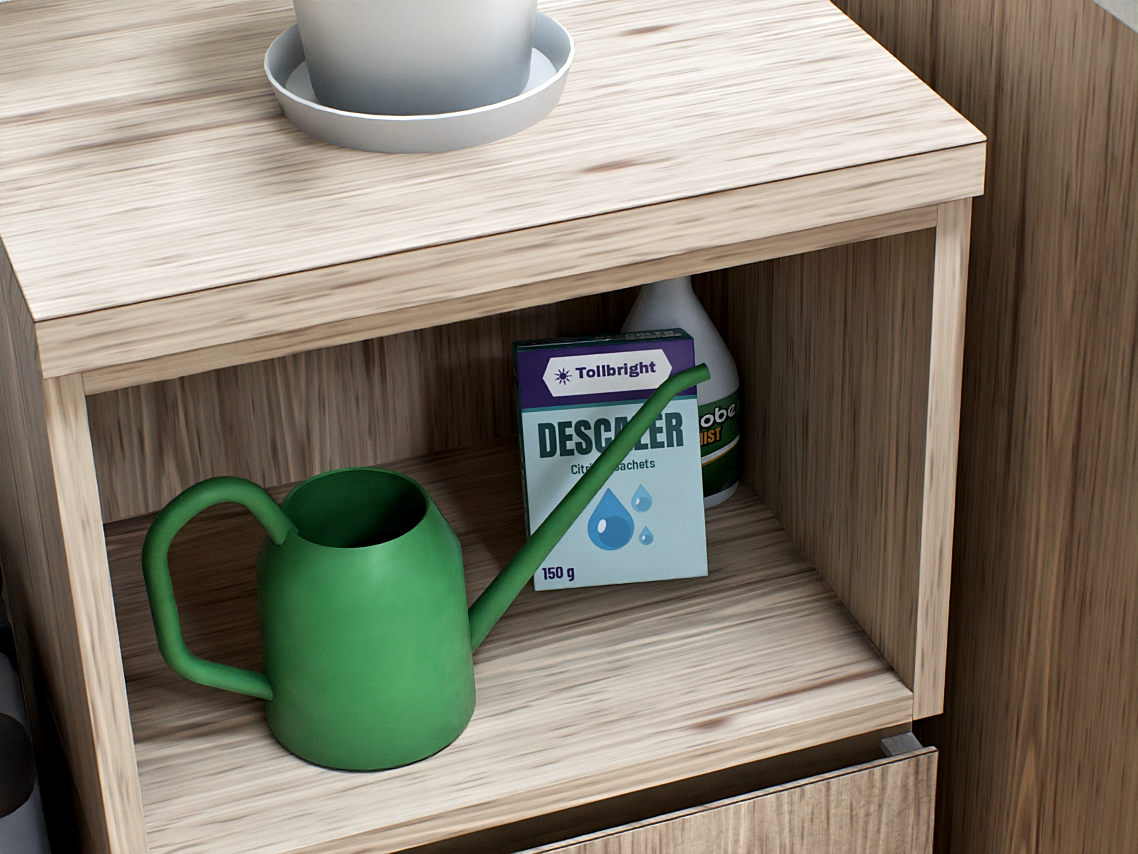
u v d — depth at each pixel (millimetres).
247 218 1201
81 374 1164
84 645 1232
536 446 1472
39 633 1436
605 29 1366
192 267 1164
